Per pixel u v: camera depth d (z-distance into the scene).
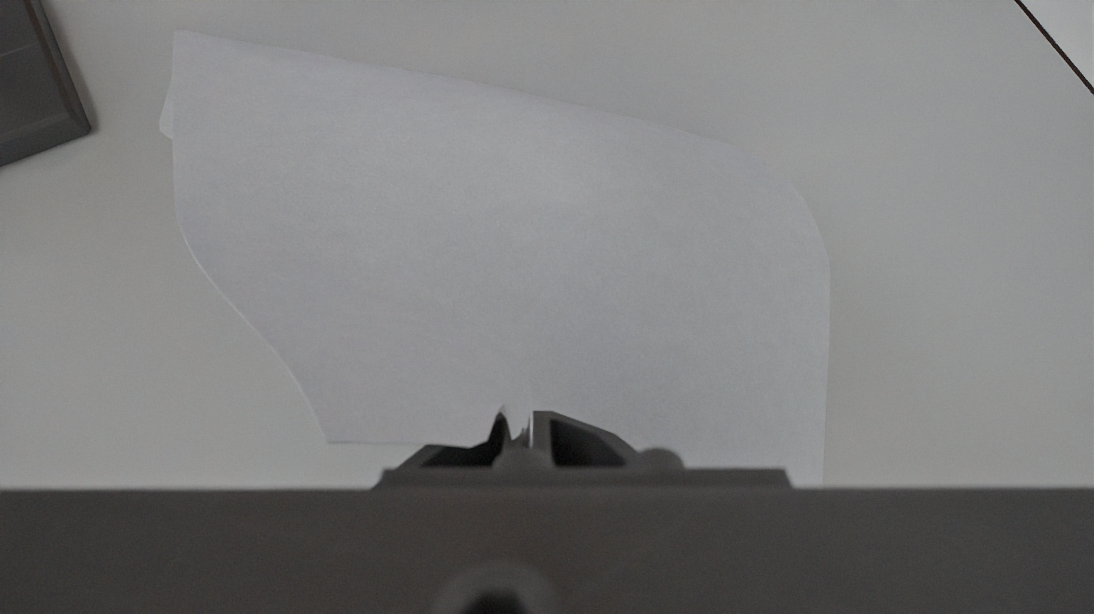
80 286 0.198
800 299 0.157
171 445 0.187
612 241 0.131
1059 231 0.229
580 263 0.130
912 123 0.237
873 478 0.199
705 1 0.246
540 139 0.137
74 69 0.218
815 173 0.228
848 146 0.232
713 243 0.139
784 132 0.232
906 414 0.206
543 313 0.127
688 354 0.128
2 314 0.194
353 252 0.120
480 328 0.122
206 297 0.200
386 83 0.154
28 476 0.182
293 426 0.191
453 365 0.091
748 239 0.150
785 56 0.242
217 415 0.190
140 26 0.225
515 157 0.134
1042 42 0.253
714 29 0.243
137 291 0.199
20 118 0.199
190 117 0.135
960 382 0.210
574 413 0.122
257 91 0.145
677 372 0.127
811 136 0.232
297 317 0.088
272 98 0.143
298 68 0.157
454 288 0.125
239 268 0.100
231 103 0.140
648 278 0.129
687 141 0.172
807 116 0.235
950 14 0.253
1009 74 0.247
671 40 0.240
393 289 0.118
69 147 0.210
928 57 0.246
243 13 0.229
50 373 0.190
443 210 0.129
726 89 0.235
